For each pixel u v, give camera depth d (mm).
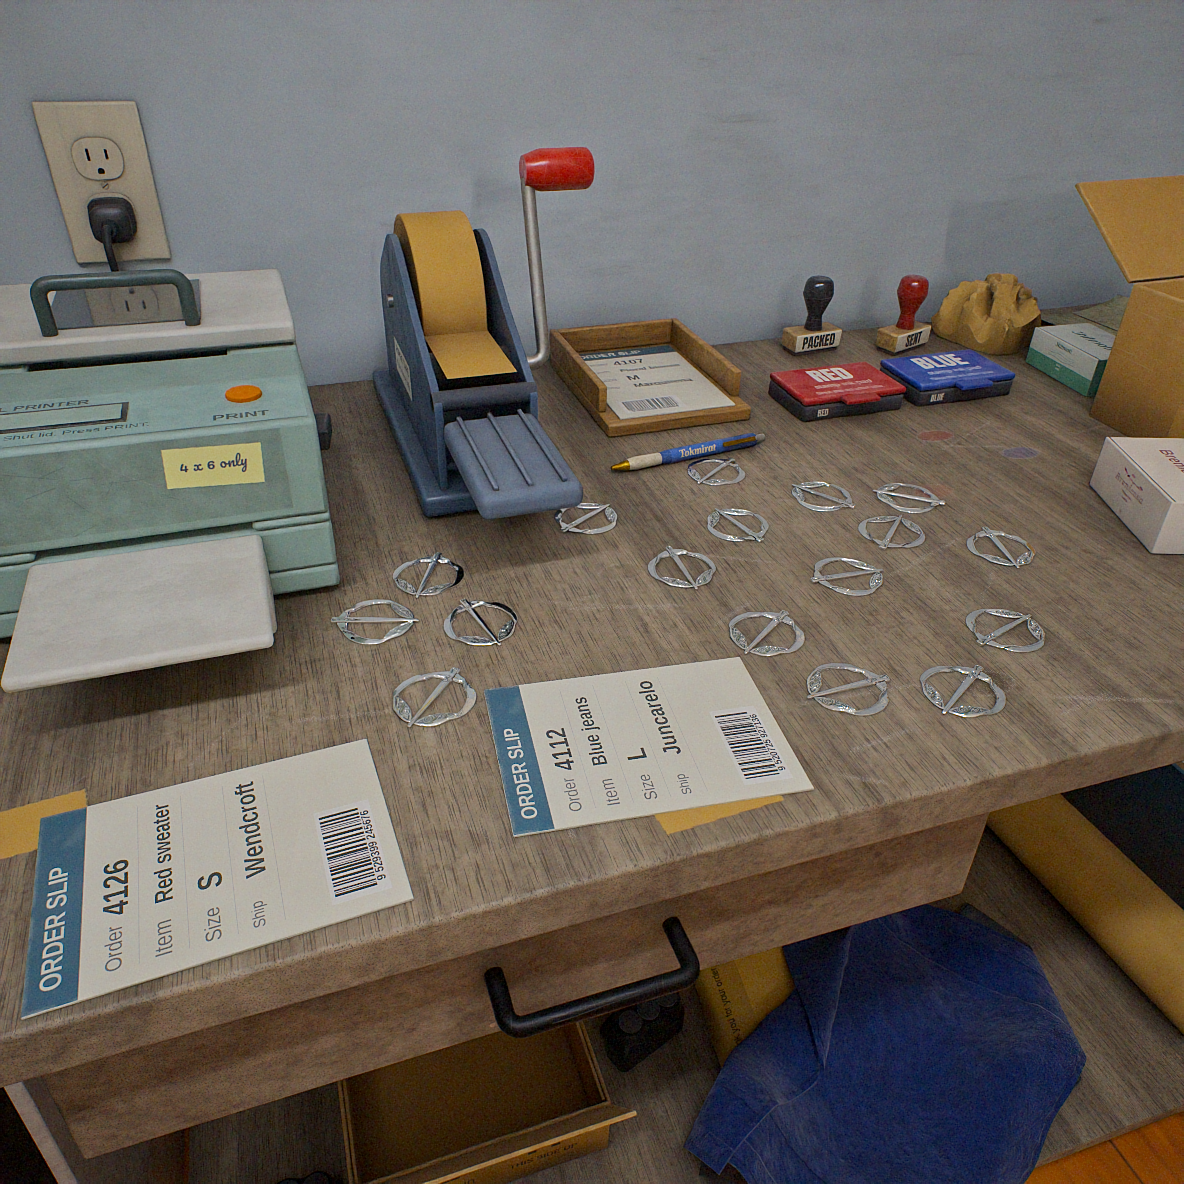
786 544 662
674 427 810
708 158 901
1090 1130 1022
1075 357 892
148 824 443
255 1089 471
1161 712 526
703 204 923
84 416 526
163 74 733
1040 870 1243
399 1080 1042
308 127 782
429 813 454
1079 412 858
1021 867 1305
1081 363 886
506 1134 998
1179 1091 1059
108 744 488
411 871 426
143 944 392
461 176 839
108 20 706
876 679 540
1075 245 1091
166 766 476
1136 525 679
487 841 441
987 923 1152
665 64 844
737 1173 932
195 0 715
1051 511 708
